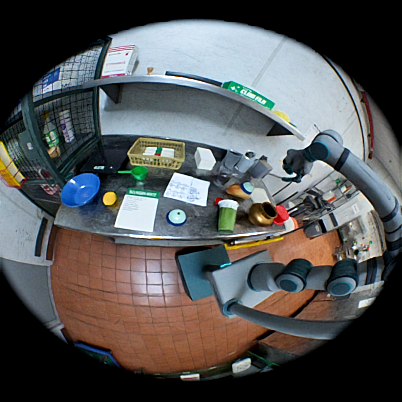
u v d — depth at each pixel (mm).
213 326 634
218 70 263
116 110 420
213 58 182
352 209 1017
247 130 658
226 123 614
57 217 268
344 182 1196
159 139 642
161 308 707
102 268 781
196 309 780
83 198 361
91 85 121
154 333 438
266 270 337
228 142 762
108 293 629
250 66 203
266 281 289
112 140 583
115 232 350
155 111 497
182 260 871
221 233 478
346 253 2290
